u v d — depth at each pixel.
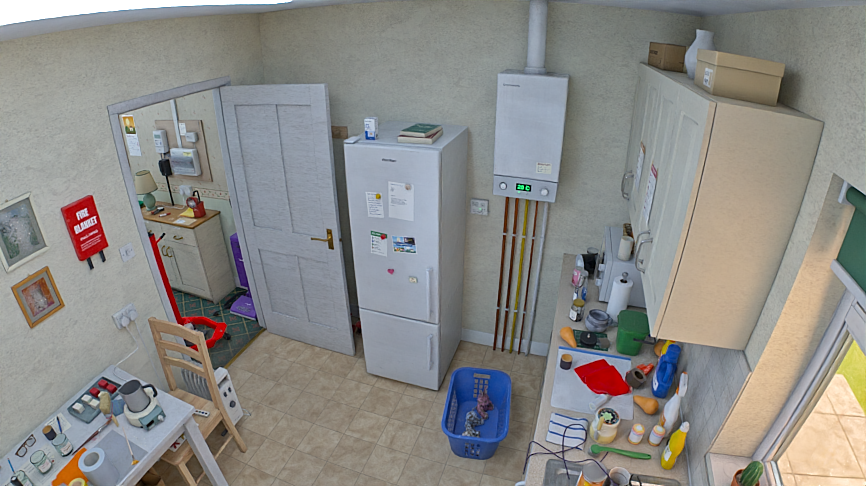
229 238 3.838
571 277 2.580
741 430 1.179
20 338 1.514
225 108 2.635
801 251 0.921
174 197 3.870
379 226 2.460
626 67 2.232
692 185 1.033
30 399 1.558
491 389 2.810
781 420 1.085
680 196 1.154
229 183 2.964
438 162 2.181
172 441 1.741
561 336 2.055
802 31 0.939
